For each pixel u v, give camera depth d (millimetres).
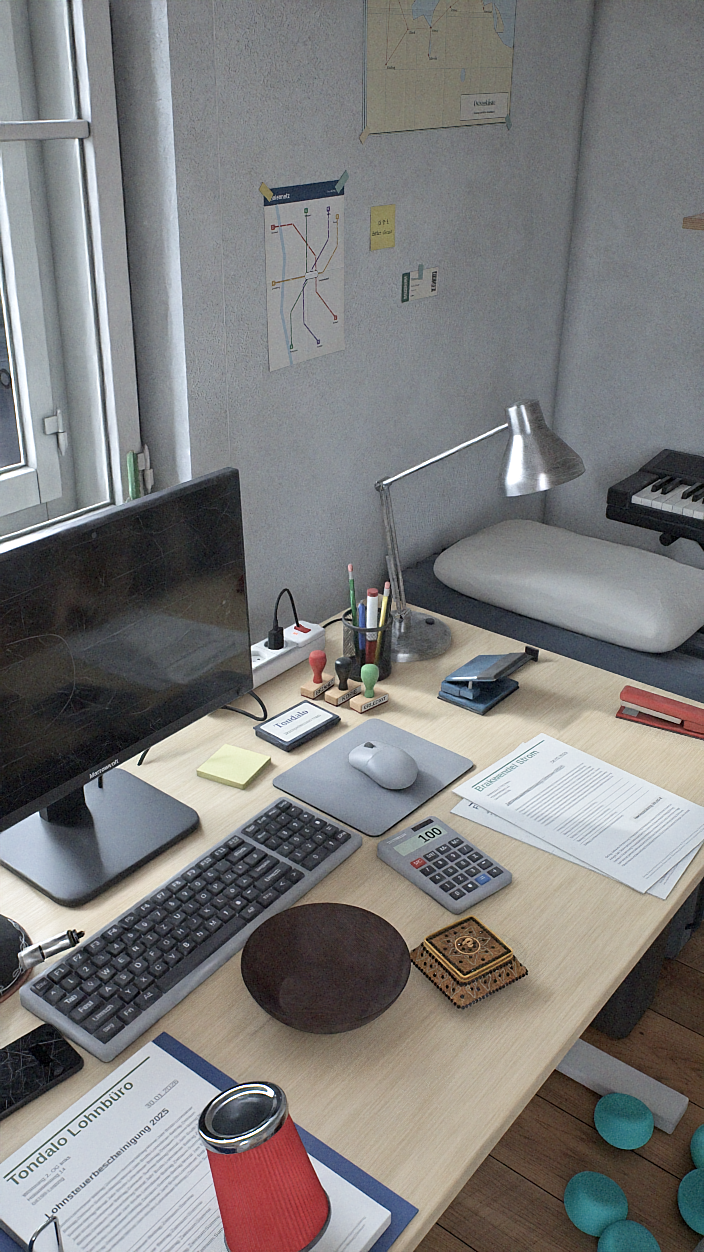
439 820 1436
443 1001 1183
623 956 1247
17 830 1410
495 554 2237
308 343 2000
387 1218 940
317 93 1838
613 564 2187
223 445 1902
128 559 1300
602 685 1795
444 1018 1162
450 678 1727
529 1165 1848
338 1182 969
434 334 2310
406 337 2235
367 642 1760
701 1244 1204
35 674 1233
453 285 2314
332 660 1858
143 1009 1147
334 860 1371
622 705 1703
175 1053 1113
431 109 2086
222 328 1820
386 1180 992
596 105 2507
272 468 2022
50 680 1252
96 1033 1112
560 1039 1139
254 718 1666
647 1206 1784
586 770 1569
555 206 2550
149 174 1684
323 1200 893
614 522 2844
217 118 1644
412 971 1222
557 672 1831
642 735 1661
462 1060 1113
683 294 2533
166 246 1714
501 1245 1721
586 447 2820
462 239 2292
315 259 1950
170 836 1409
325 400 2087
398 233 2117
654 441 2700
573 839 1428
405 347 2242
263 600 2112
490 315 2463
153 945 1227
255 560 2059
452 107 2135
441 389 2392
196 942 1234
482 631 1961
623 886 1354
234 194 1756
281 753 1605
